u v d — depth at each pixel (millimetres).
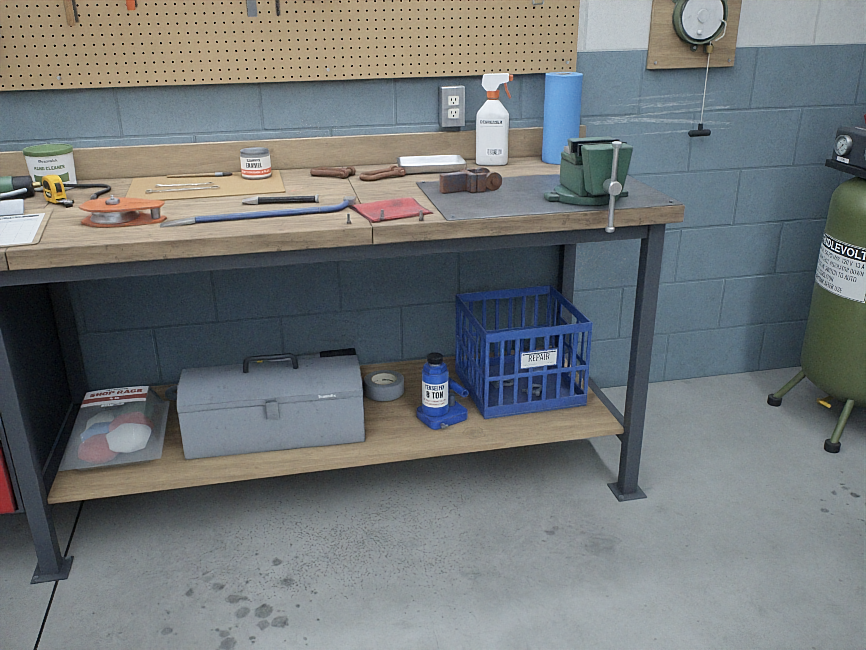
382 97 2458
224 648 1871
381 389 2493
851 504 2359
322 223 1908
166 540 2235
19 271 1798
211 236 1819
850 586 2043
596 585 2054
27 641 1897
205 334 2632
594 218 1992
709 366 3105
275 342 2694
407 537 2238
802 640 1878
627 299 2914
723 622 1933
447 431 2340
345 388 2223
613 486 2443
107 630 1927
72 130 2313
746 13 2594
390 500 2398
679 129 2701
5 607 2001
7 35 2164
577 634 1901
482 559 2150
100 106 2304
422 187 2214
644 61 2586
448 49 2418
